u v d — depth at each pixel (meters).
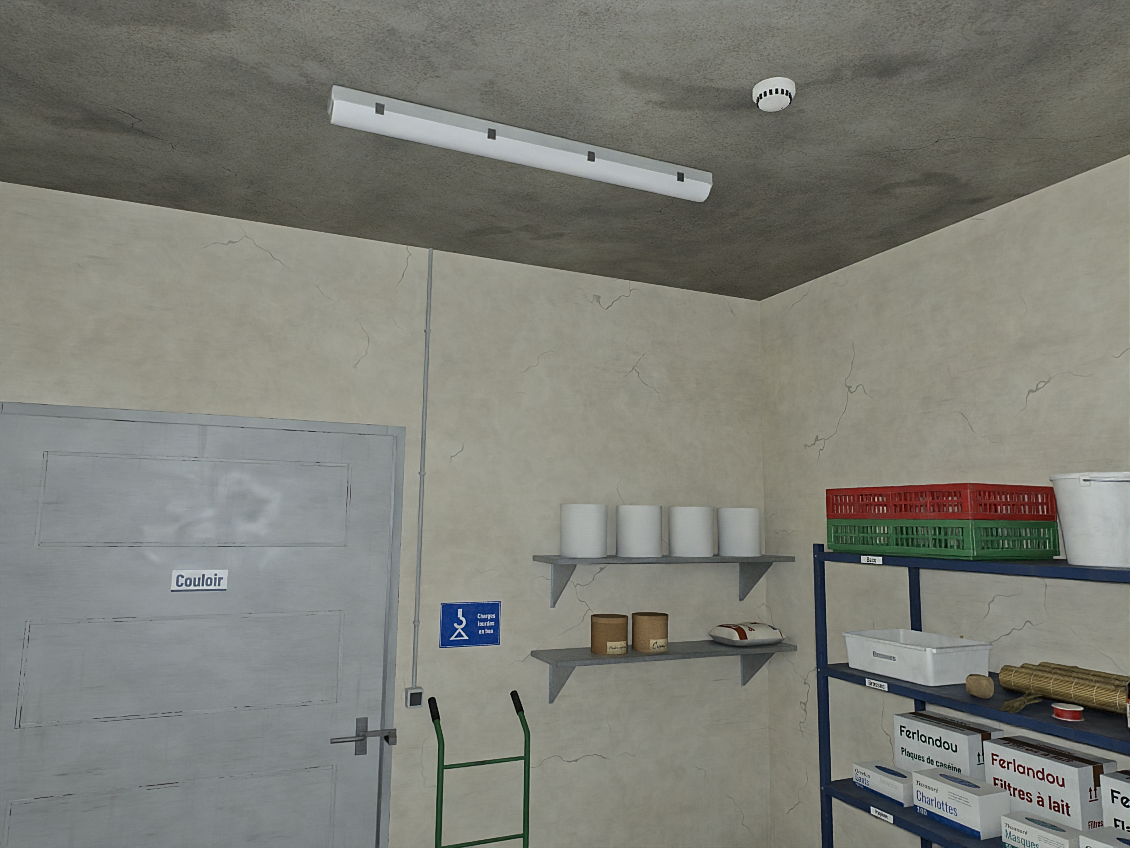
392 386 3.176
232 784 2.717
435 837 2.863
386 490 3.057
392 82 2.051
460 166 2.533
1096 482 2.029
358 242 3.188
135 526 2.689
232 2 1.740
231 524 2.814
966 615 2.796
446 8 1.750
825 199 2.751
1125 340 2.363
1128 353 2.352
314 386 3.049
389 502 3.056
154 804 2.615
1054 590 2.510
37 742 2.504
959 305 2.911
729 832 3.573
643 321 3.710
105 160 2.525
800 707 3.540
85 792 2.540
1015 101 2.100
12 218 2.698
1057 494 2.143
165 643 2.684
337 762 2.866
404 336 3.221
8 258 2.679
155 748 2.635
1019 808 2.342
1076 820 2.188
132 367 2.796
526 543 3.333
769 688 3.743
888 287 3.232
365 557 2.994
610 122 2.240
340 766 2.868
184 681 2.694
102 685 2.595
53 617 2.561
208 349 2.906
